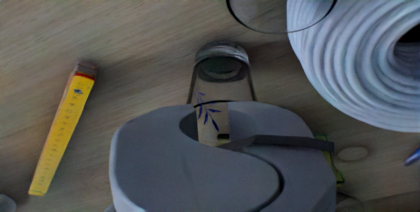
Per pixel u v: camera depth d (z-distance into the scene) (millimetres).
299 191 129
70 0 307
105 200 567
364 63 268
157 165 149
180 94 390
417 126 322
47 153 435
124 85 381
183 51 346
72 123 392
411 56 305
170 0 306
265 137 161
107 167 497
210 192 132
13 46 344
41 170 463
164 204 127
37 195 523
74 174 512
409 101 296
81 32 331
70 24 325
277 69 362
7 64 361
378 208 577
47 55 352
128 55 351
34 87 384
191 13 315
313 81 290
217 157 152
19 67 364
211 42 338
